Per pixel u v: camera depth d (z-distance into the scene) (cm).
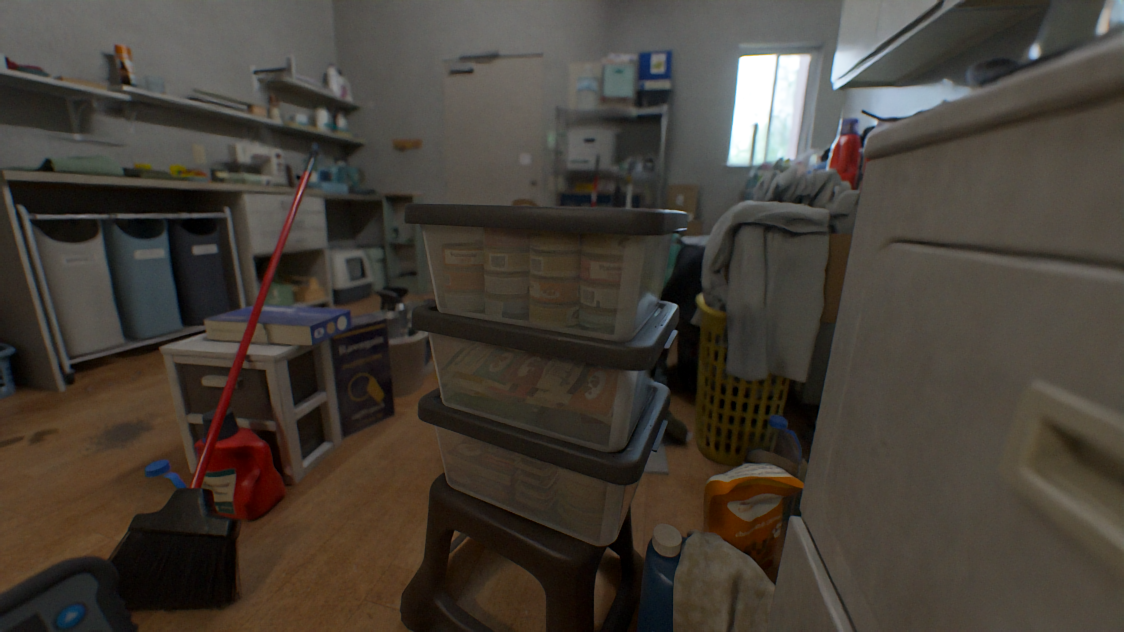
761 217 101.1
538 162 325.9
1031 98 23.2
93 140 199.2
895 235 37.5
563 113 282.4
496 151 332.1
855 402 41.8
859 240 44.3
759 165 255.0
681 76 287.6
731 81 280.8
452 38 320.1
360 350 137.1
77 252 168.6
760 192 123.5
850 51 192.9
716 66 281.0
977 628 24.4
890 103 211.0
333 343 128.6
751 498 79.9
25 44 173.4
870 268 41.8
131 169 186.7
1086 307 19.8
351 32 338.9
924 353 31.8
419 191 356.4
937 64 174.1
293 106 310.3
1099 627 17.8
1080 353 19.9
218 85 255.7
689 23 279.1
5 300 156.3
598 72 298.6
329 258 310.2
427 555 75.0
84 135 195.7
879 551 35.3
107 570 38.7
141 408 150.9
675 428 136.8
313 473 118.4
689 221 280.5
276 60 293.2
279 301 265.5
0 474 110.7
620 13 287.9
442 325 61.5
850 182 141.7
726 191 297.3
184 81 236.7
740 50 282.8
